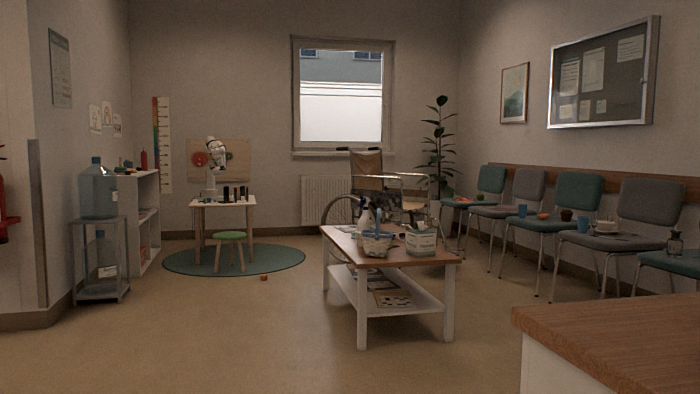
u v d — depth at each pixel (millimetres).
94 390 1960
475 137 5198
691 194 2712
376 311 2405
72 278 2944
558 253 3014
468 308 2969
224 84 4993
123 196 3540
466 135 5401
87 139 3375
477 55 5120
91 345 2396
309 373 2115
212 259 4174
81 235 3207
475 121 5191
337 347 2388
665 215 2697
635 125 3104
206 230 5108
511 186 4530
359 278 2310
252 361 2229
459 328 2644
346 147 4005
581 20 3571
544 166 4010
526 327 614
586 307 644
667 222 2680
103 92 3803
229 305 3002
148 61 4806
